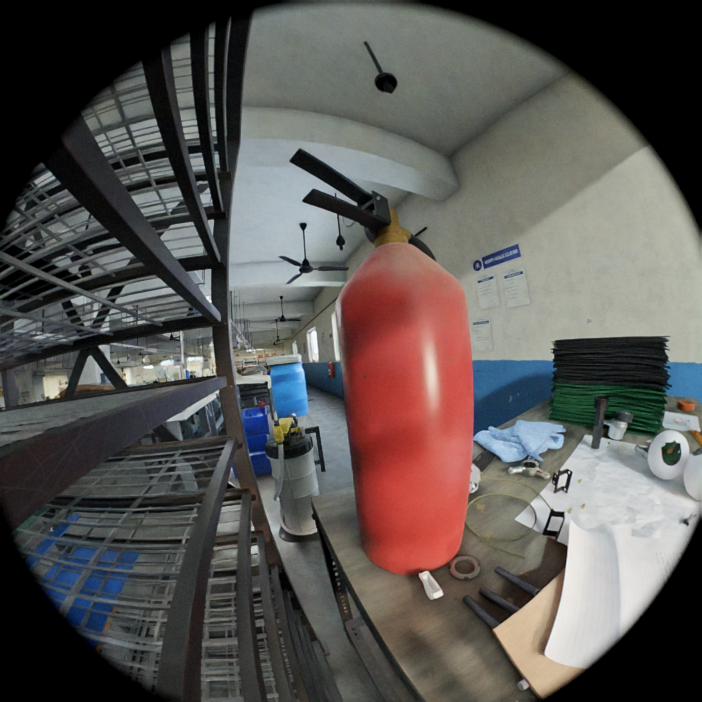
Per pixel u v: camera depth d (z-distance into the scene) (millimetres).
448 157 1546
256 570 349
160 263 109
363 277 210
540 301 1241
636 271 555
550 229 1008
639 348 311
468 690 55
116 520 953
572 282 981
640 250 489
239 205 2086
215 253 283
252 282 3811
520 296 1375
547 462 389
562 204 853
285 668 111
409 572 216
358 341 215
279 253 3630
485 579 181
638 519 125
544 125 639
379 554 234
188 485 1491
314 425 1966
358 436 235
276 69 580
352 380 230
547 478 329
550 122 585
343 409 4398
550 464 377
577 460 348
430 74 647
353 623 476
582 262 875
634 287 594
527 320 1373
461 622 134
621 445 289
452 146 1389
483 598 155
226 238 328
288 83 720
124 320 3756
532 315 1325
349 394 240
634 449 271
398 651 116
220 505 173
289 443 1102
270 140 973
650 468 178
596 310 866
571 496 258
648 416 285
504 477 391
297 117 993
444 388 196
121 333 252
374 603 183
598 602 69
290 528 1145
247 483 360
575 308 1003
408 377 195
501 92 636
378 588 205
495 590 160
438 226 2005
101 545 77
